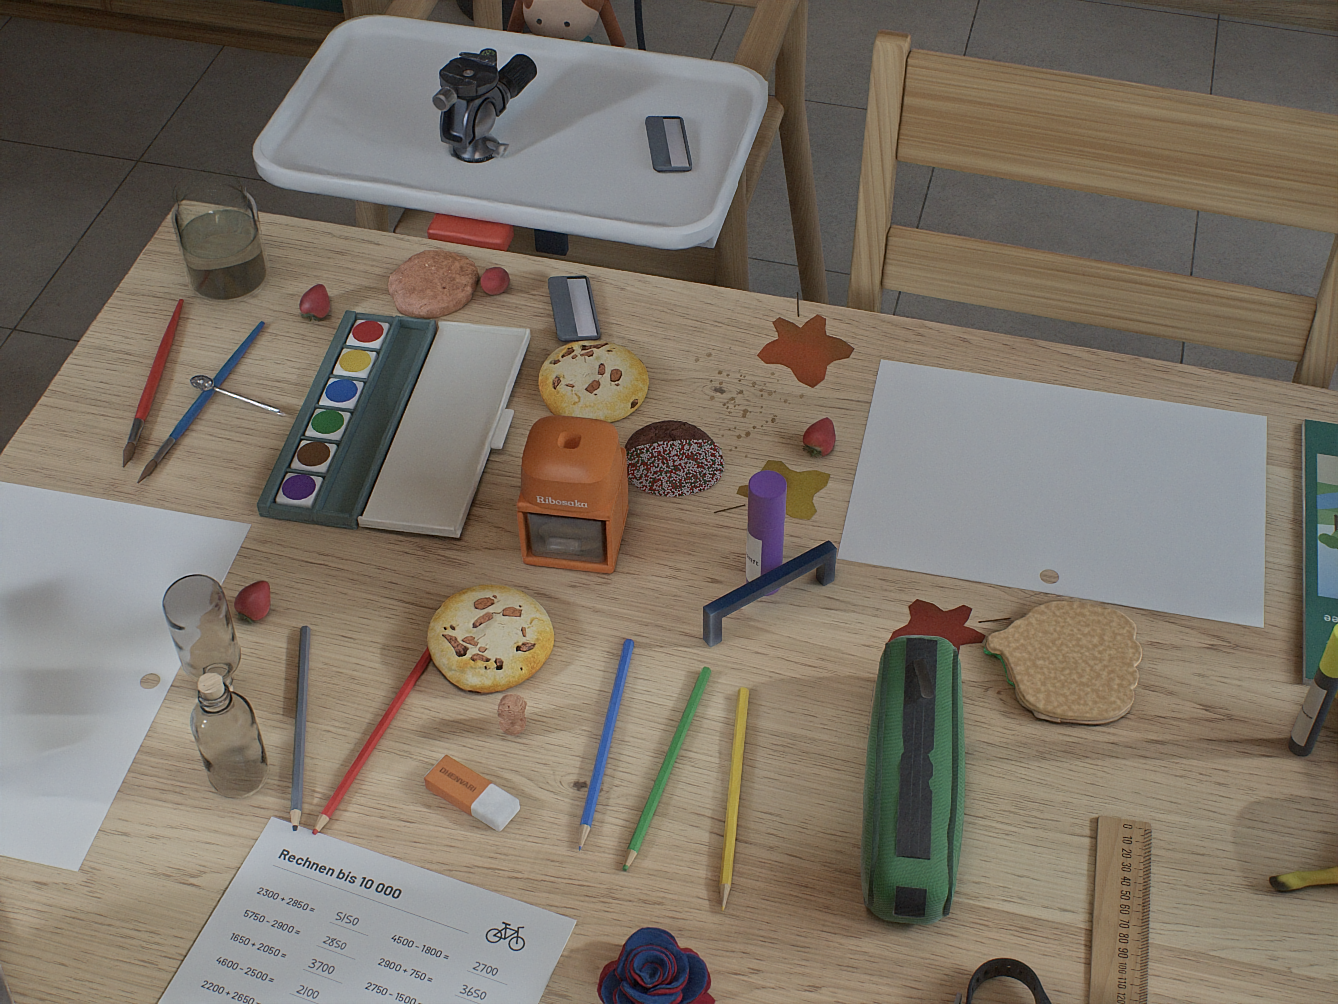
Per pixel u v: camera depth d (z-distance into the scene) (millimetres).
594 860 1150
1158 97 1489
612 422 1409
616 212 1564
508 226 1570
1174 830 1159
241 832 1166
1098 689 1218
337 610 1288
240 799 1183
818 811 1172
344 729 1219
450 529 1316
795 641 1264
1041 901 1126
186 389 1439
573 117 1656
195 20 3013
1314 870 1137
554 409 1405
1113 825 1158
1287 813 1166
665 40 3069
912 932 1113
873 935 1112
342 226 1571
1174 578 1297
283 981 1095
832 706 1227
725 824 1163
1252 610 1276
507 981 1093
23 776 1196
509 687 1236
